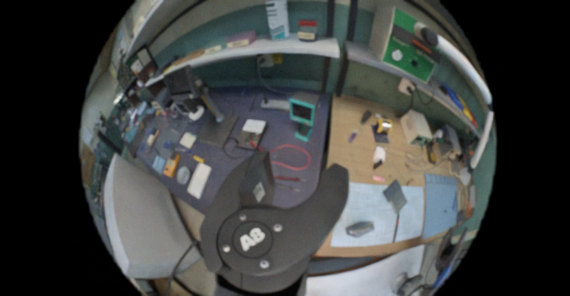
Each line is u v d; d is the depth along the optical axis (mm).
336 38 382
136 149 586
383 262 268
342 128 514
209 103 471
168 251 428
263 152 141
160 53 481
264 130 512
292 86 670
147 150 551
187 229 931
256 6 308
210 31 410
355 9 227
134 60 385
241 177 98
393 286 162
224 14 334
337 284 260
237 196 82
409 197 334
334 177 99
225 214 69
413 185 354
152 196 698
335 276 283
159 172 468
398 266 229
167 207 821
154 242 367
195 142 541
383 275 230
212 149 513
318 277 292
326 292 246
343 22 310
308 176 430
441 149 381
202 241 51
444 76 223
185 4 214
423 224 257
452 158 321
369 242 290
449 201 241
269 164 149
